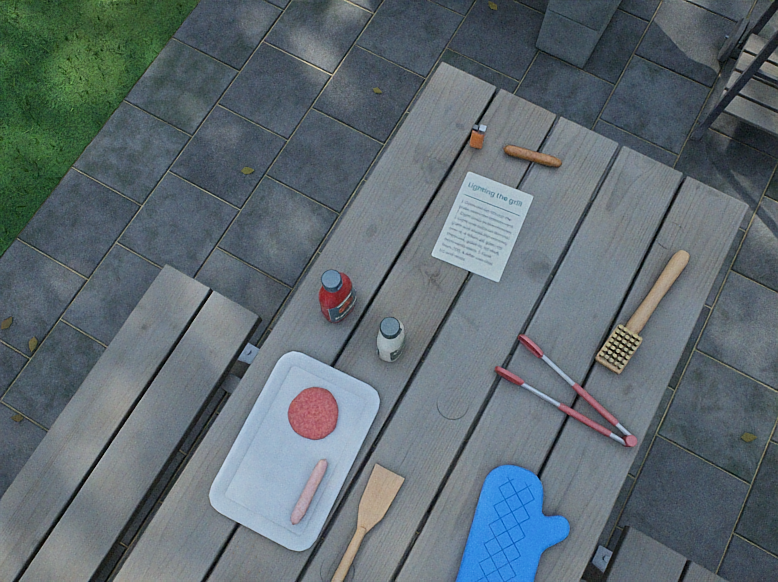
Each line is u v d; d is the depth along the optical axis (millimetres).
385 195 1417
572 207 1403
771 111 2123
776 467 1962
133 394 1602
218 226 2207
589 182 1419
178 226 2208
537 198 1410
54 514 1525
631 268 1362
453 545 1214
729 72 2349
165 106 2339
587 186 1417
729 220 1390
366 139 2292
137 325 1651
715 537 1909
